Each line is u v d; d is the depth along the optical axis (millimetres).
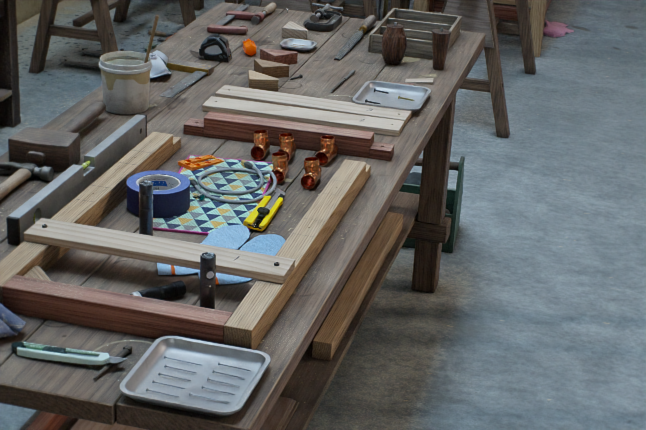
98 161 2636
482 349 3637
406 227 3774
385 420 3279
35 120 5123
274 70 3304
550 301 3928
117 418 1894
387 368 3514
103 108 2942
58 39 6138
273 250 2371
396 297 3899
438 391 3420
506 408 3361
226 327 2020
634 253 4275
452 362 3562
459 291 3957
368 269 3404
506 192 4698
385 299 3883
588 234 4396
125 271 2272
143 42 6165
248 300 2099
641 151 5161
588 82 5957
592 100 5719
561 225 4453
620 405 3403
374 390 3408
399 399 3373
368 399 3366
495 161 4976
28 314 2107
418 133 2991
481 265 4131
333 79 3326
